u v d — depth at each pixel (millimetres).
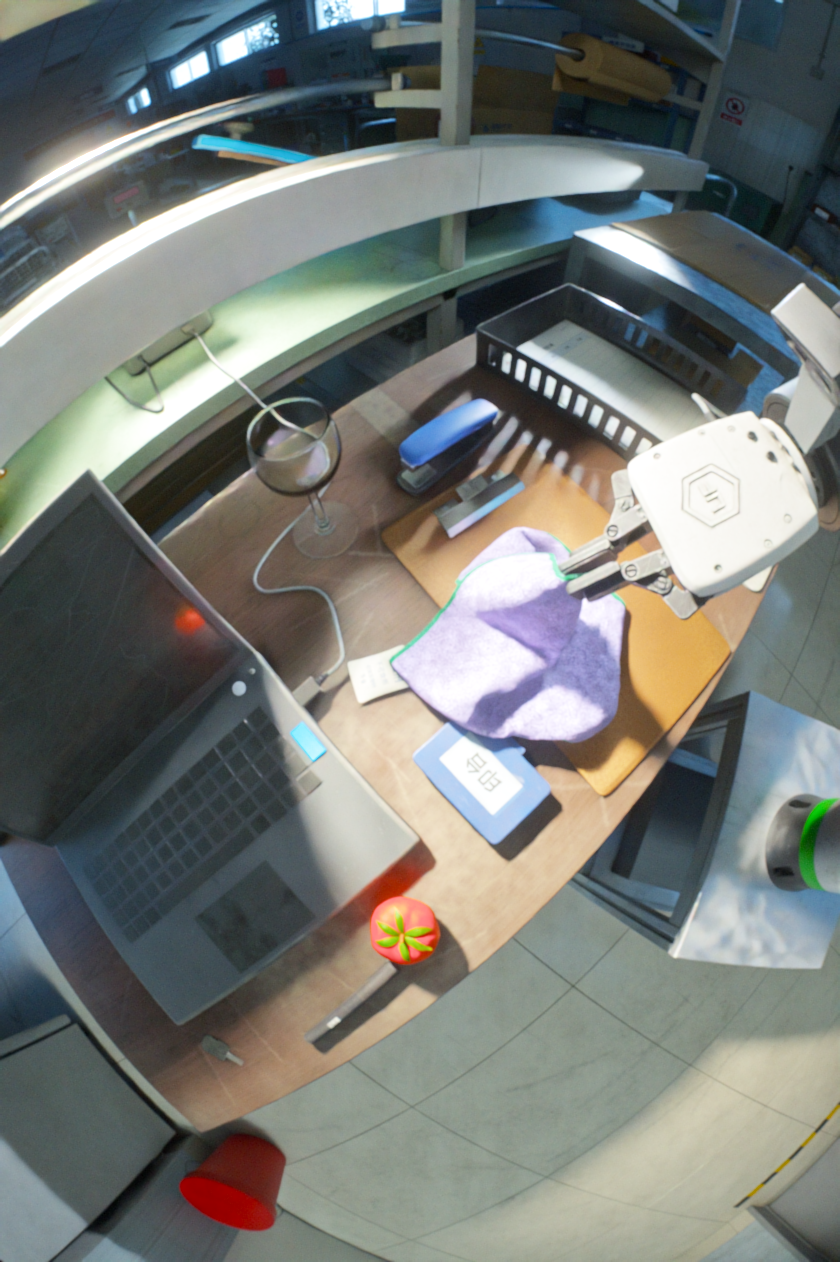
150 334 318
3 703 218
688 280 539
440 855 334
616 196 793
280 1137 574
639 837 778
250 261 334
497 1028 775
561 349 581
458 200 426
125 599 266
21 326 210
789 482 189
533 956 861
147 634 292
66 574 226
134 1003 253
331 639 410
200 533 459
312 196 313
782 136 1036
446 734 360
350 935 305
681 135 1561
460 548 444
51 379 266
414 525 455
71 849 299
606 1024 758
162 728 341
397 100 345
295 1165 517
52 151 4163
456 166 374
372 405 533
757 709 523
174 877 299
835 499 177
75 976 253
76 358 273
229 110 252
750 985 746
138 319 296
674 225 662
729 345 1031
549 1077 694
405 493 475
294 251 358
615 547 273
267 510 469
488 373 560
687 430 519
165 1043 237
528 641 373
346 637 411
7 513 401
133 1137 379
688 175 640
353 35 1893
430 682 370
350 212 357
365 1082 697
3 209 168
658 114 1515
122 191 1244
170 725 346
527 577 322
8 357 216
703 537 220
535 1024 775
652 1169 446
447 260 558
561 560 433
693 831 757
